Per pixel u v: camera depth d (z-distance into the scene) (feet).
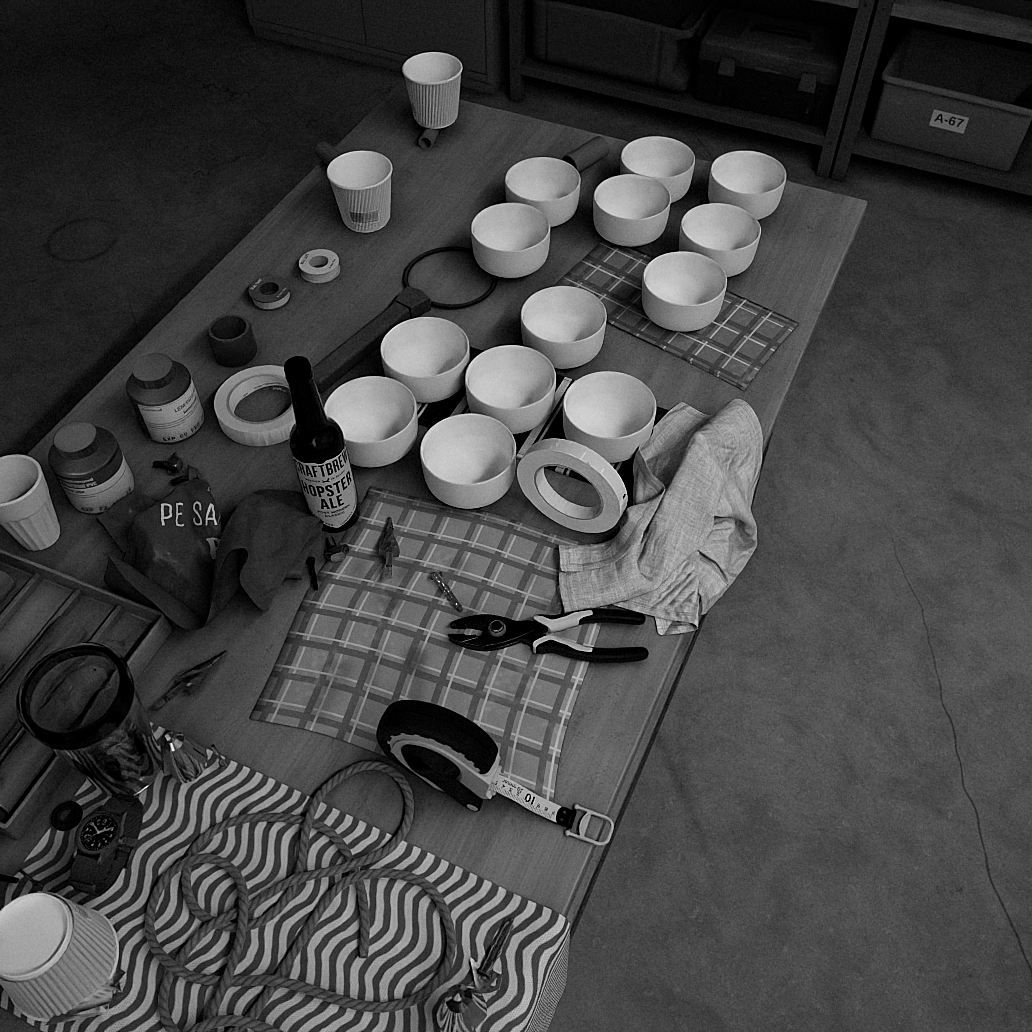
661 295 4.408
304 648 3.400
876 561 6.886
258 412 4.068
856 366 8.028
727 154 4.784
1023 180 8.851
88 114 10.329
